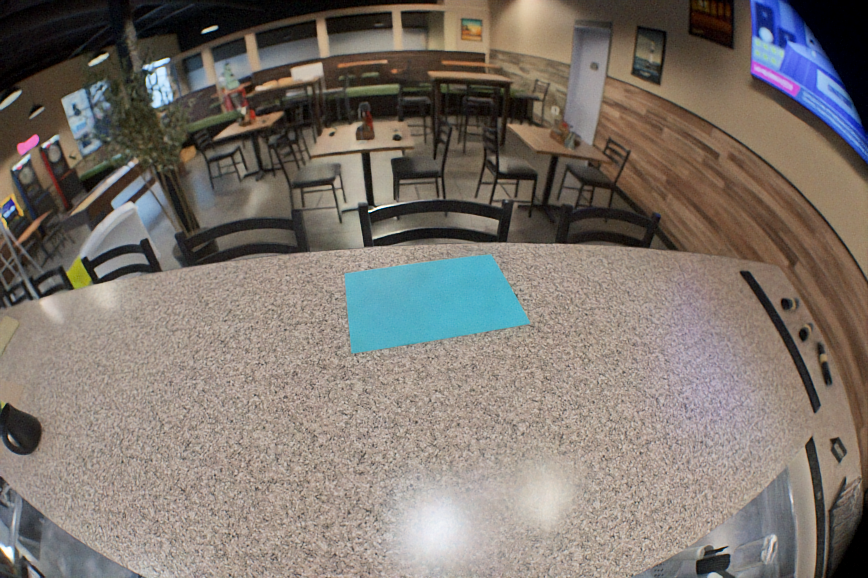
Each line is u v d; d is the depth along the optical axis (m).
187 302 0.660
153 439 0.438
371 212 0.921
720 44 0.753
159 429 0.451
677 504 0.303
